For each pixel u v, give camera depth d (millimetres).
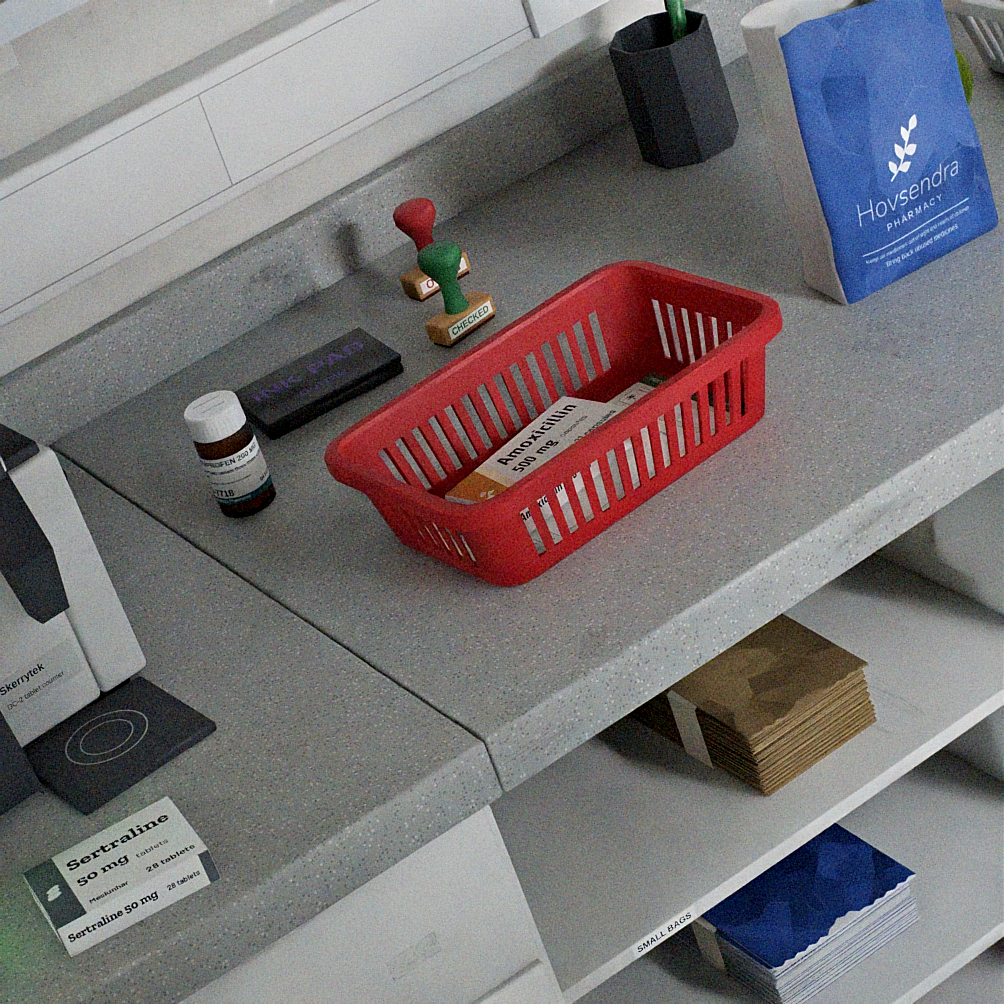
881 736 1944
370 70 2189
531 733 1671
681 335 1926
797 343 1943
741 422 1852
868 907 2004
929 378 1850
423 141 2283
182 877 1606
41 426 2156
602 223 2198
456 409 1900
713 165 2226
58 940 1613
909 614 2057
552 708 1673
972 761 2175
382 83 2198
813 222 1968
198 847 1611
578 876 1916
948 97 1944
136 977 1576
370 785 1652
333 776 1671
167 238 2191
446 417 1896
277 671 1789
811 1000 2007
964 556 2026
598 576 1769
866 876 2032
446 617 1782
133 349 2178
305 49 2155
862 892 2019
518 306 2120
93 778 1734
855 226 1940
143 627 1886
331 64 2170
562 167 2310
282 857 1617
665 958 2095
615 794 1982
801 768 1936
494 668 1717
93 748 1763
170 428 2125
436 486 1897
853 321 1945
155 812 1654
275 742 1720
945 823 2127
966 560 2026
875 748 1935
